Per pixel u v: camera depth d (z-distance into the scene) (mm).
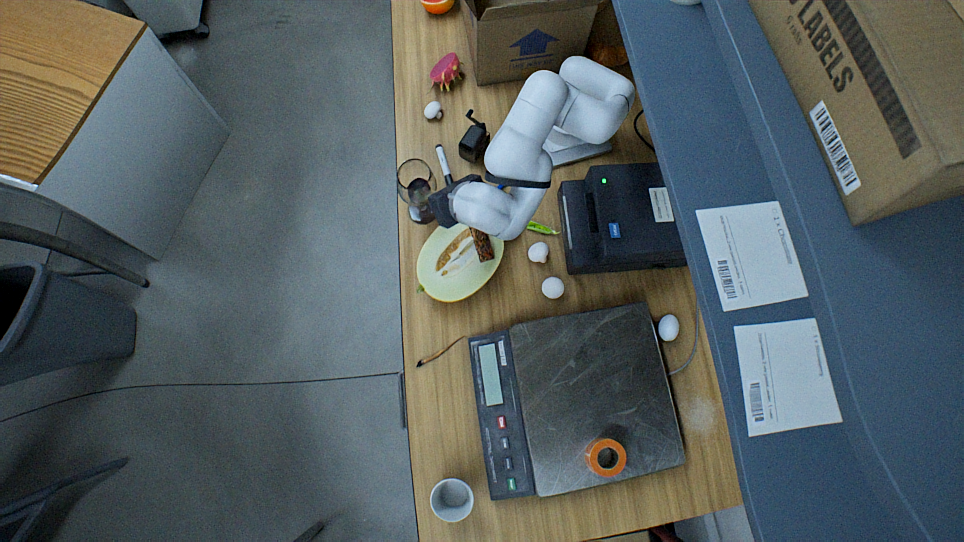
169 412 1786
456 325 1159
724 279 710
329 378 1901
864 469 347
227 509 1656
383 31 2667
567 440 1003
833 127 425
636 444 1002
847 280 393
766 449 604
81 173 1544
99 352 1678
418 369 1112
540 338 1095
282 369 1904
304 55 2576
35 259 2023
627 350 1091
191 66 2517
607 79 1130
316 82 2505
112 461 1684
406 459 1783
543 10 1203
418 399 1084
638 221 1118
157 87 1821
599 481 967
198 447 1738
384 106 2460
